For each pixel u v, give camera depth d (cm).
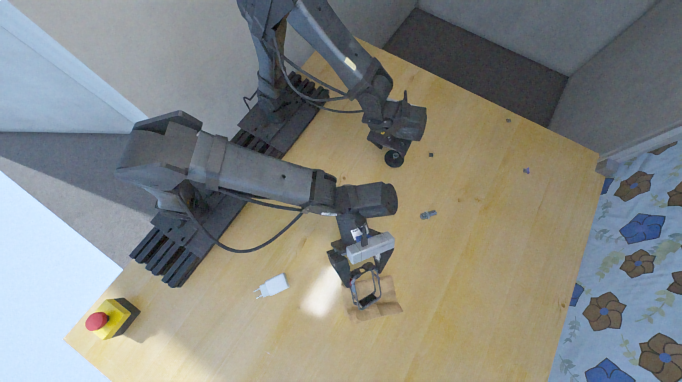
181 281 63.8
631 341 49.6
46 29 40.4
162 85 61.4
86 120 147.3
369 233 48.8
